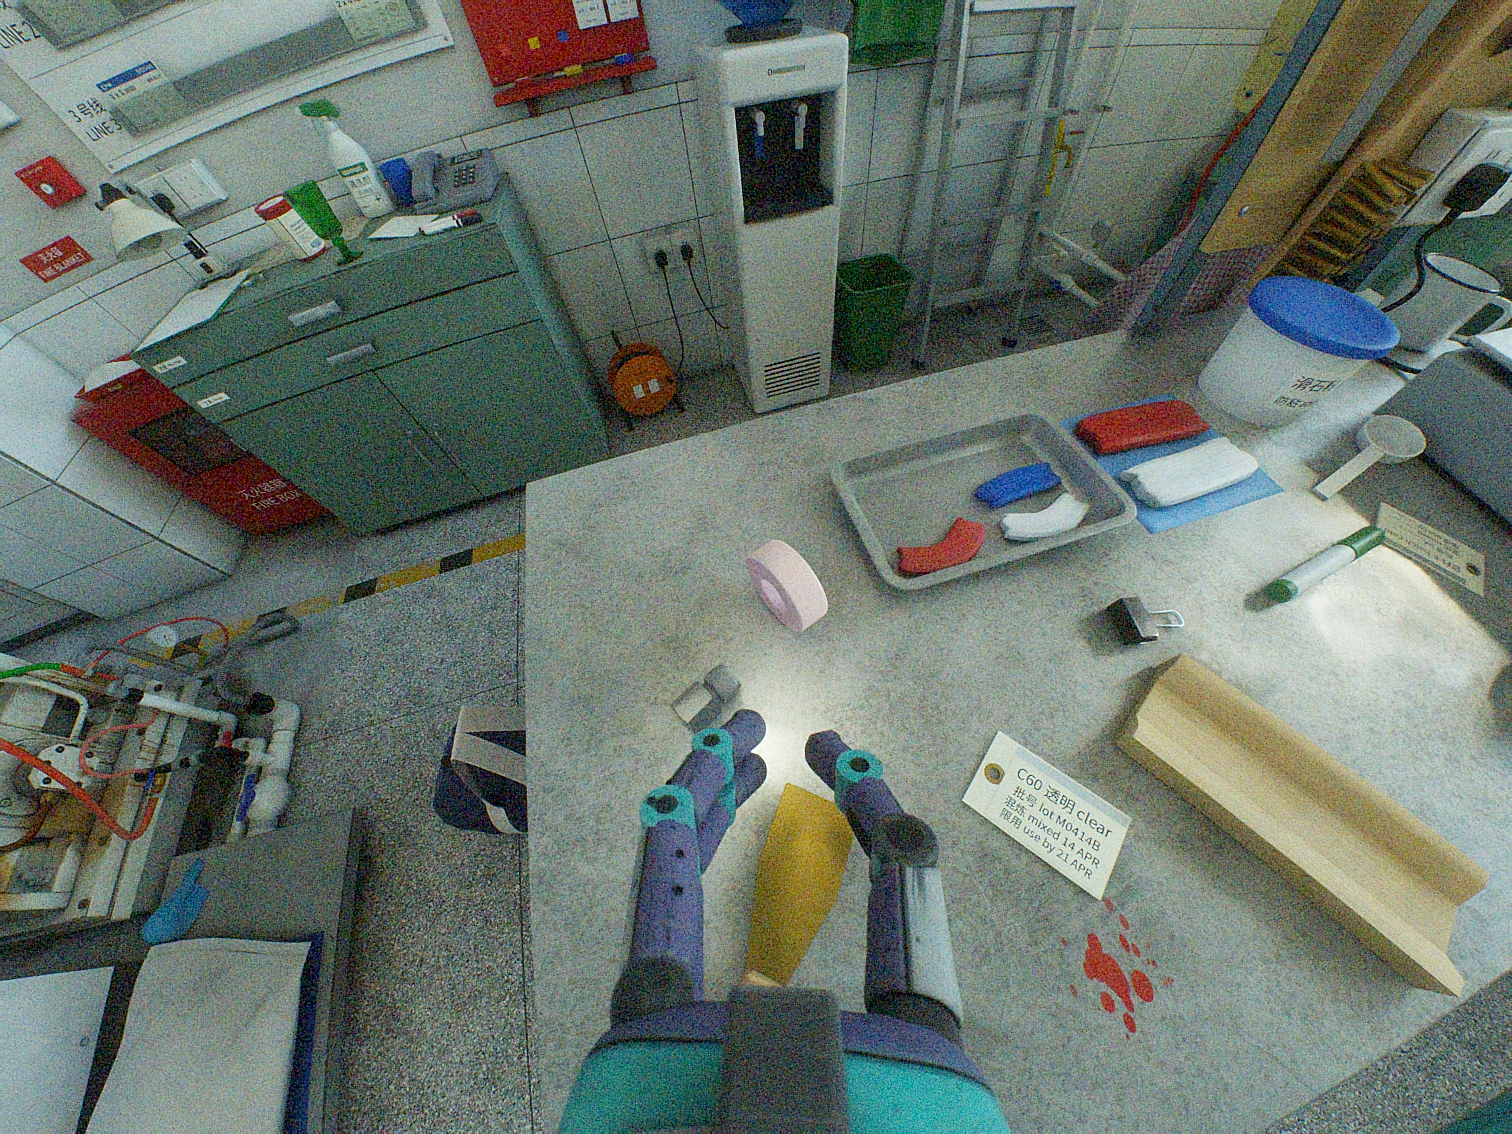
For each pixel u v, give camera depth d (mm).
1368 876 218
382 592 1428
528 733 325
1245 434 405
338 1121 755
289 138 951
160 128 834
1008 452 415
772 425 471
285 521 1574
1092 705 295
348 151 955
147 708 1083
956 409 457
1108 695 297
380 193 1043
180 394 965
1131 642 306
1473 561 311
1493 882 212
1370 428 379
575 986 244
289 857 932
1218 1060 197
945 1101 58
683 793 119
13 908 742
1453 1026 645
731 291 1420
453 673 1246
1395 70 257
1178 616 315
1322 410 413
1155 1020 210
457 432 1290
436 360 1107
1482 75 291
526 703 338
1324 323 340
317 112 888
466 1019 835
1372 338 326
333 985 802
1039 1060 208
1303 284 372
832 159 1056
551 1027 235
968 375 484
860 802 127
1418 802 239
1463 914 207
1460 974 195
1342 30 253
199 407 1004
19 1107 608
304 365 1015
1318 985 205
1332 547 322
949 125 1183
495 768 659
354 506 1389
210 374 957
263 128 918
